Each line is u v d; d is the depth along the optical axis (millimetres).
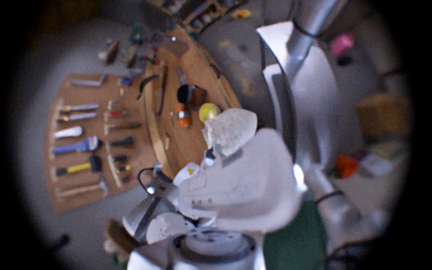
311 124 181
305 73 156
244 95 1012
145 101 616
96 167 132
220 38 1004
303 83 179
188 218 73
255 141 61
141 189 341
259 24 507
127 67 474
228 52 1003
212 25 1000
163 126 566
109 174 203
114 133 326
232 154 78
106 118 289
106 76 278
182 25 999
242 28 706
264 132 57
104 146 239
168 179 231
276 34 169
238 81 1025
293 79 210
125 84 453
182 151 450
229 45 956
